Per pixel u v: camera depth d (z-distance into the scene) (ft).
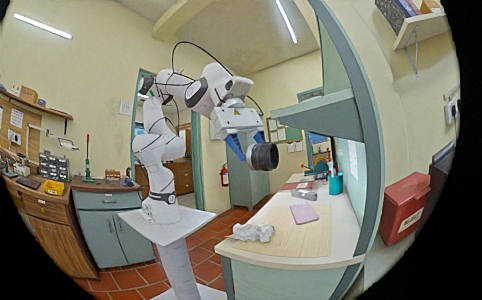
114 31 4.472
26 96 1.075
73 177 1.975
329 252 0.394
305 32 7.720
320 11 0.774
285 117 0.822
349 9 1.336
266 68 11.775
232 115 1.186
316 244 0.548
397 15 0.658
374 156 0.430
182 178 10.549
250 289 0.457
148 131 2.047
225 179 7.288
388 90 0.930
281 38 8.374
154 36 6.163
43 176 1.119
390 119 0.865
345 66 0.635
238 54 9.885
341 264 0.232
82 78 3.228
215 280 1.656
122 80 4.583
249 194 6.922
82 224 1.200
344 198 1.079
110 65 4.231
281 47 9.250
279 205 1.543
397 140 0.742
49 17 1.756
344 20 1.391
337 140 2.157
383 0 0.806
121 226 2.015
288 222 1.038
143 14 5.719
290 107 0.817
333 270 0.244
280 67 11.008
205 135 7.562
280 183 8.812
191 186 10.958
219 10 6.285
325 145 16.523
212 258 2.723
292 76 10.240
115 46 4.482
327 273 0.254
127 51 4.938
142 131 45.735
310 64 9.508
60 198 0.922
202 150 7.079
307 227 0.835
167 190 1.591
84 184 1.875
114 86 4.265
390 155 0.766
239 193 7.283
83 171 2.559
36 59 1.551
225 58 10.240
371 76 1.107
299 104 0.787
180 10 5.040
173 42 7.288
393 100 0.867
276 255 0.577
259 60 10.718
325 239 0.559
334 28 0.700
